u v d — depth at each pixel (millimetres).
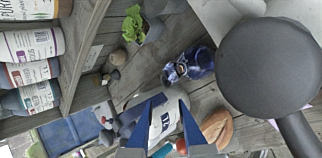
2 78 327
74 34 271
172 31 498
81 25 236
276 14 102
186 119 144
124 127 342
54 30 311
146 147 128
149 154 808
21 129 586
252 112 50
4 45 244
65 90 461
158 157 576
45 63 397
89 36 244
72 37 284
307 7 88
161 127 424
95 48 685
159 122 414
